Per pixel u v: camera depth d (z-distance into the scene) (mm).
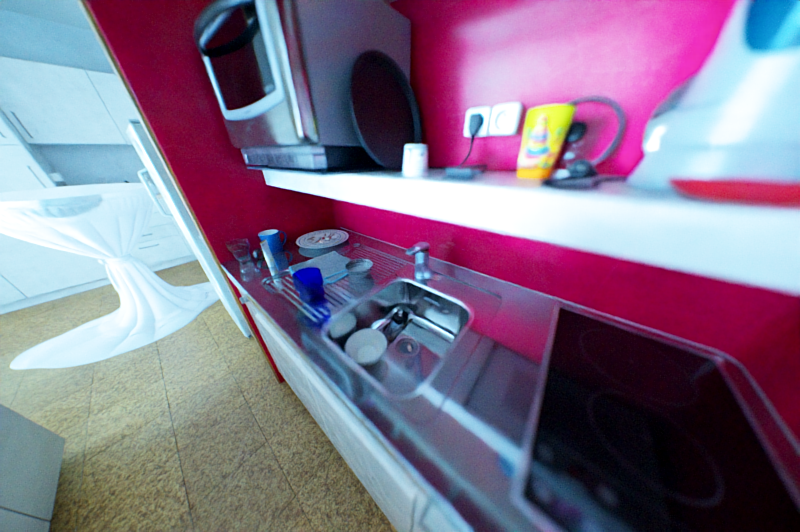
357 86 506
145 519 829
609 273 542
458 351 485
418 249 660
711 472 294
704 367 435
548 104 493
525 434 338
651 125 394
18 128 1814
